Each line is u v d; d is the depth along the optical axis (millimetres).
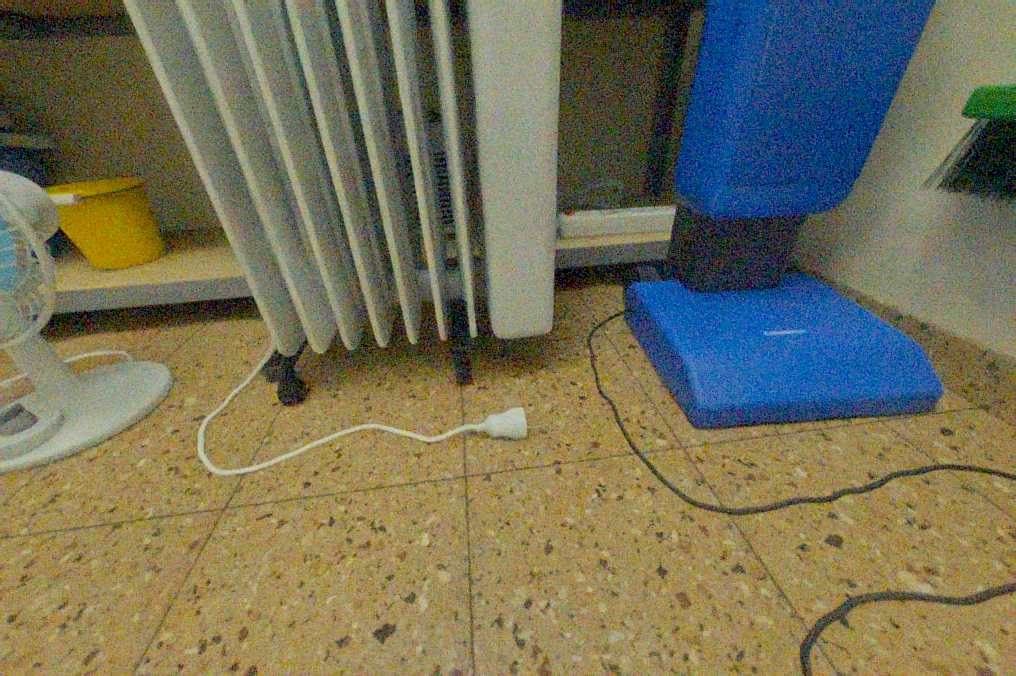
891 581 306
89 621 307
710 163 468
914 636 275
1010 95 362
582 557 333
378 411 506
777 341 478
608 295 773
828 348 464
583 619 293
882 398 440
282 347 465
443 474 415
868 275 584
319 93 340
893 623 282
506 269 450
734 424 449
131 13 295
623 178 1072
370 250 464
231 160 398
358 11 352
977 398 465
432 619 298
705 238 538
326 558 342
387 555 342
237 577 331
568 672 266
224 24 342
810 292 569
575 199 972
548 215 424
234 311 786
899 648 270
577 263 756
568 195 966
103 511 394
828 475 392
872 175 564
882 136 545
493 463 424
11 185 438
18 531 378
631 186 1087
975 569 311
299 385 523
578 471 410
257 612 307
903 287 539
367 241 455
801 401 437
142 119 868
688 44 924
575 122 983
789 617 288
